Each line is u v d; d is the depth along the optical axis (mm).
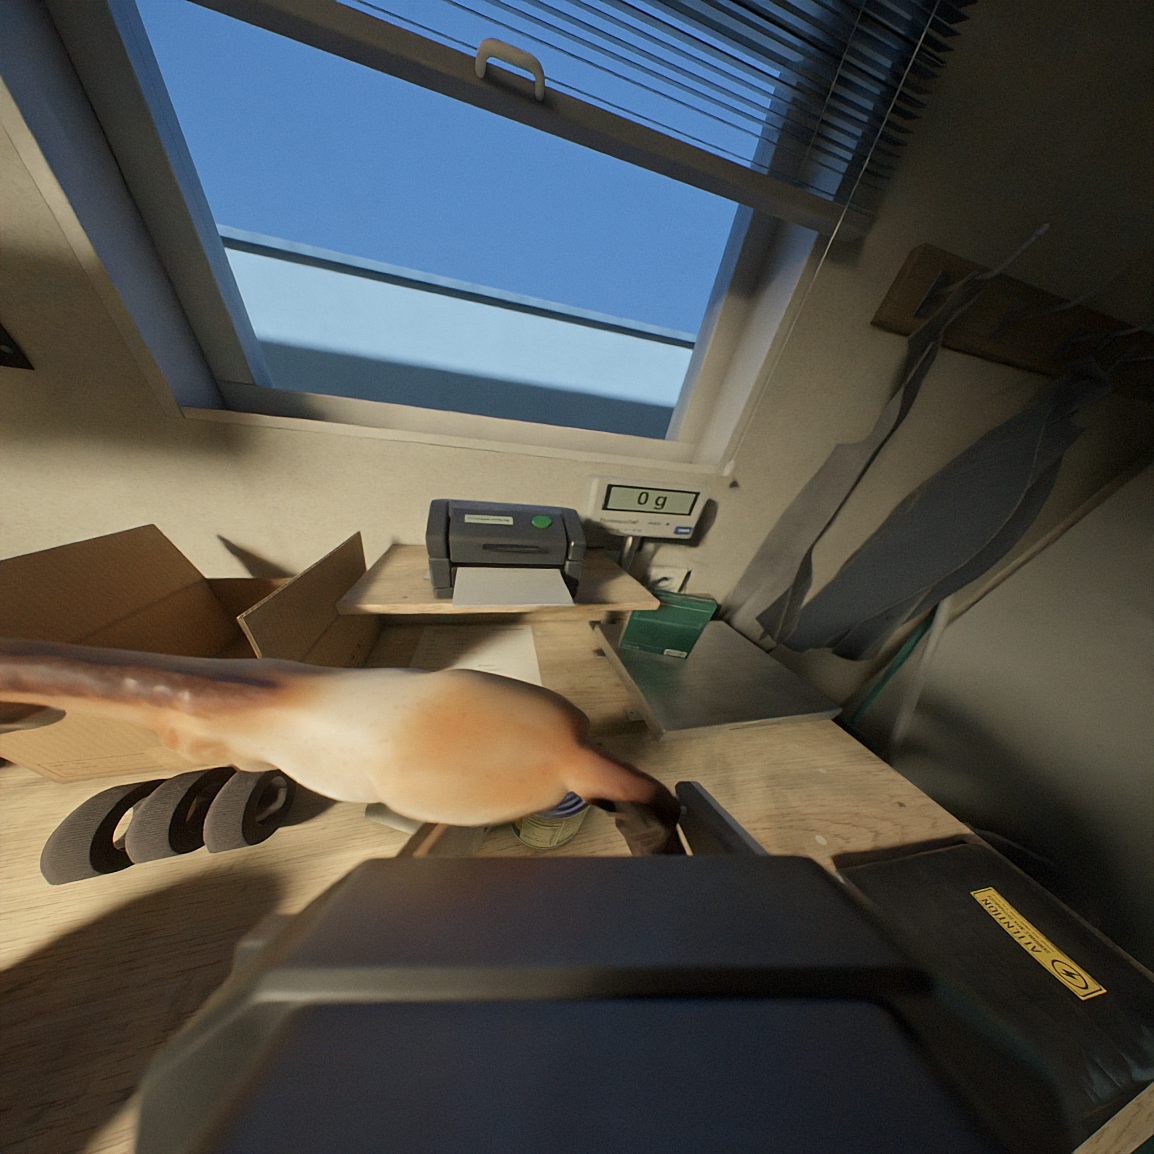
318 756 84
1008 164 397
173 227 358
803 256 422
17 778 314
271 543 516
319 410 486
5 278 308
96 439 395
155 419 394
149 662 83
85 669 74
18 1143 161
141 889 250
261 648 267
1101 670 809
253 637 257
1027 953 257
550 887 58
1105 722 805
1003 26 329
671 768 399
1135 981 246
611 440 599
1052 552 876
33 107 267
